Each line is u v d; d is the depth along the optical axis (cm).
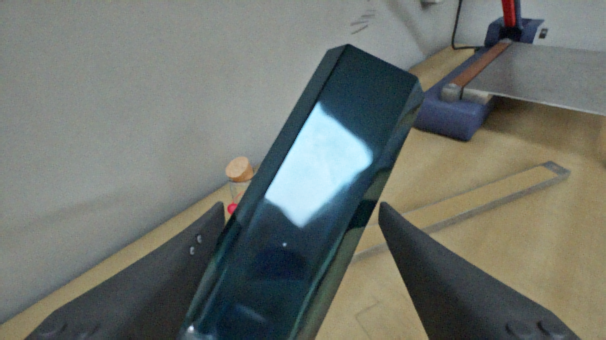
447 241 32.2
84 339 6.1
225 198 39.7
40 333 6.1
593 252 30.1
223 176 42.9
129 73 29.6
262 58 41.3
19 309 28.9
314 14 46.0
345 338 24.8
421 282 9.7
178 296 9.4
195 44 33.6
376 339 24.6
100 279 30.6
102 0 26.1
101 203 31.6
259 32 39.5
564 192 37.3
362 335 24.9
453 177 40.7
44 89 25.1
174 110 34.3
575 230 32.4
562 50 58.5
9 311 28.3
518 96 42.8
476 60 56.6
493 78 48.6
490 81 47.7
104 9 26.4
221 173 42.4
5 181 25.1
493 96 49.7
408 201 37.5
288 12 42.1
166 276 8.7
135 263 8.9
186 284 10.1
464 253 30.9
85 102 27.6
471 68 53.2
